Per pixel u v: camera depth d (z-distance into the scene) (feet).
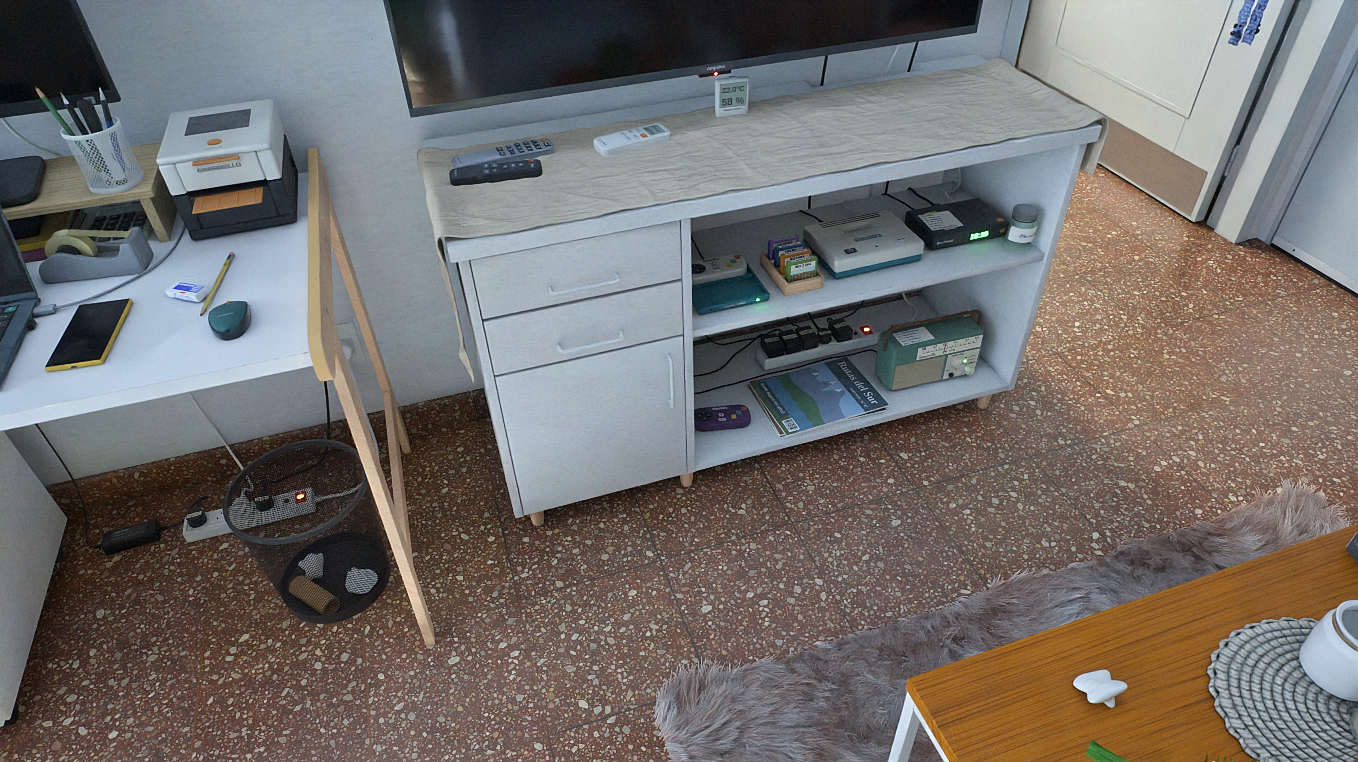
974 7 5.546
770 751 4.874
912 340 6.620
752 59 5.278
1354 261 8.073
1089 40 10.018
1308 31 7.705
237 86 5.082
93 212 5.005
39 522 5.757
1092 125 5.465
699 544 6.079
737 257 5.947
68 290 4.372
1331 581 4.147
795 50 5.336
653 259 5.040
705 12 5.011
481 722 5.099
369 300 6.206
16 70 4.231
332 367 3.978
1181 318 7.954
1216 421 6.893
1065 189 5.760
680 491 6.471
